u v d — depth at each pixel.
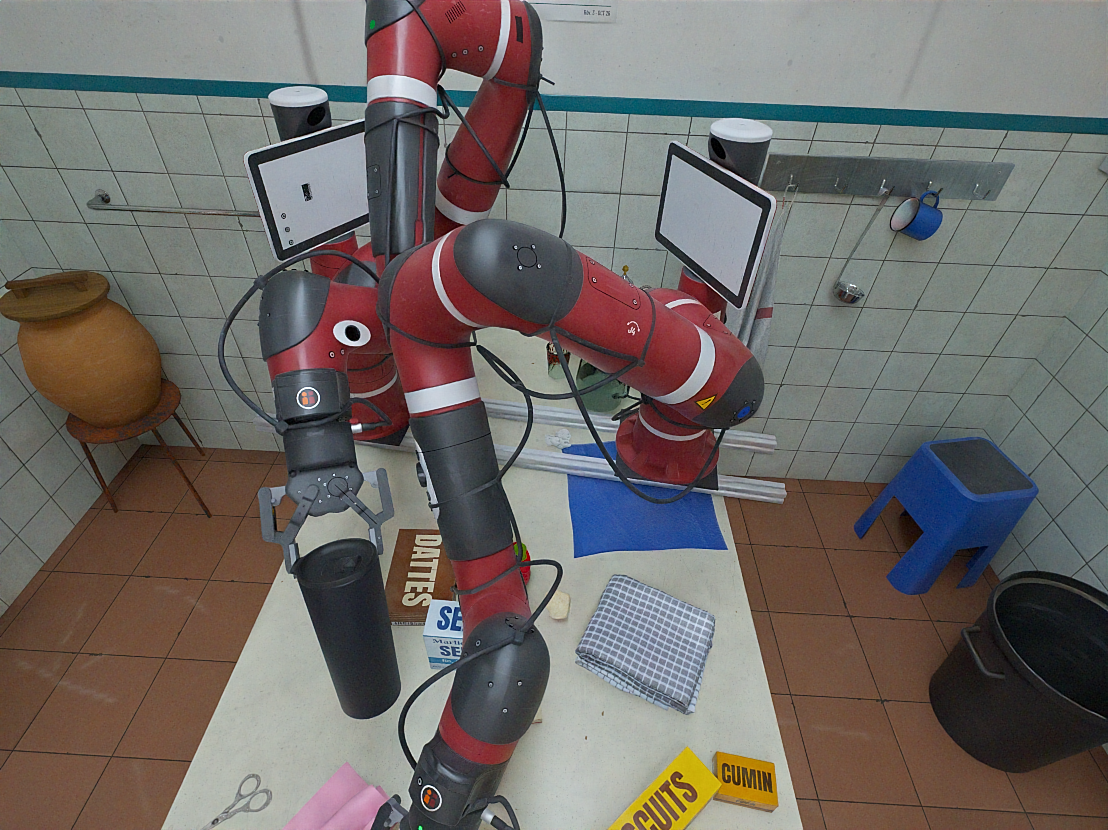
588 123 1.389
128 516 1.968
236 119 1.420
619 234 1.572
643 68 1.313
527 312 0.548
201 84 1.371
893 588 1.841
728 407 0.750
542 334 0.576
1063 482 1.658
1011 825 1.367
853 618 1.759
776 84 1.322
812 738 1.499
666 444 1.082
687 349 0.664
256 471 2.138
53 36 1.324
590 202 1.517
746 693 0.845
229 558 1.855
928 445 1.719
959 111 1.342
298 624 0.905
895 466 2.119
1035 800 1.408
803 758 1.463
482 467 0.674
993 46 1.255
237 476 2.117
